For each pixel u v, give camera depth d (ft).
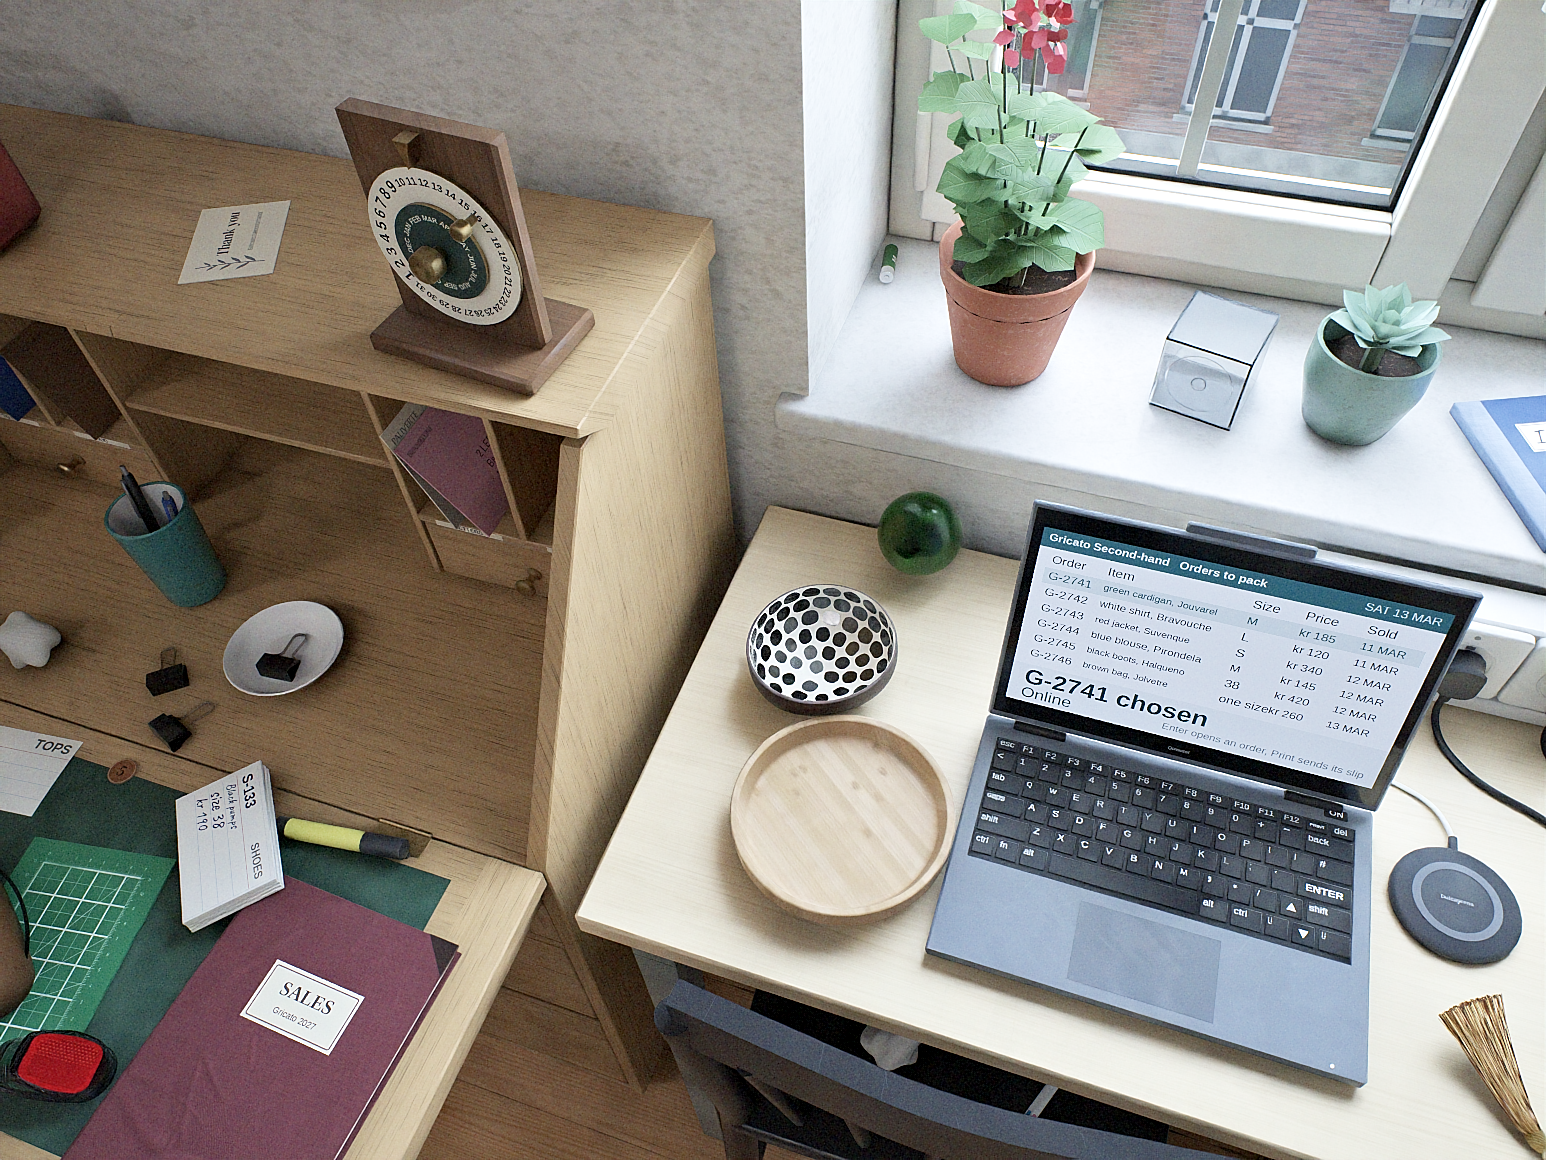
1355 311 3.155
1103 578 2.855
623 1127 4.908
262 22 3.132
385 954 2.852
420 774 3.249
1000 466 3.358
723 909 2.941
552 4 2.804
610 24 2.793
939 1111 2.205
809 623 3.436
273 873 2.939
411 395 2.650
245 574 3.756
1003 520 3.641
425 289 2.645
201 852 3.034
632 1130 4.899
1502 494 3.143
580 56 2.887
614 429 2.804
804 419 3.478
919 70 3.540
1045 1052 2.685
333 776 3.257
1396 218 3.369
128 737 3.369
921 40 3.468
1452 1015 2.605
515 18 2.867
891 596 3.568
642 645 3.370
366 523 3.880
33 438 3.958
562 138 3.094
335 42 3.102
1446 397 3.395
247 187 3.232
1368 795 2.930
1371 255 3.435
